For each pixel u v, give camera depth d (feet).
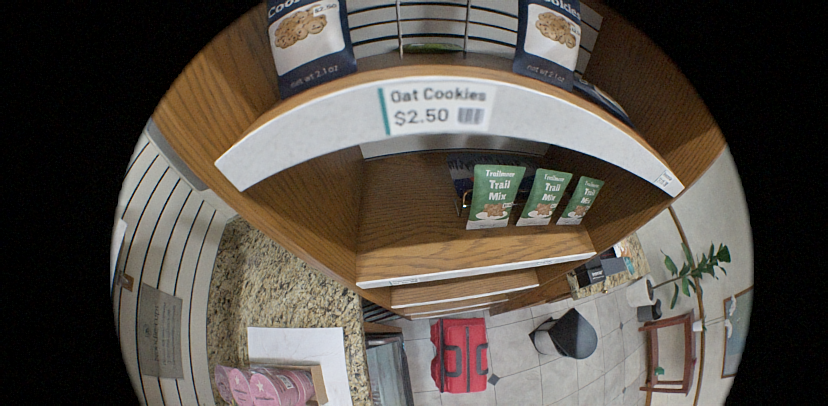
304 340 1.275
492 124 0.236
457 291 1.973
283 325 1.316
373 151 1.276
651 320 3.635
